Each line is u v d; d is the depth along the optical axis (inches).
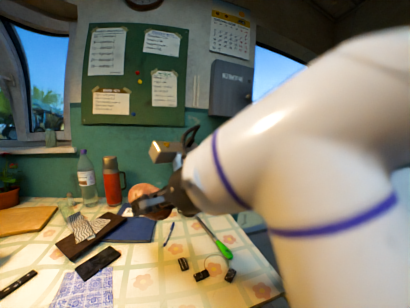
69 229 19.95
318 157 2.73
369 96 2.00
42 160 26.35
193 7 28.32
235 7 30.58
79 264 14.31
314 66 3.02
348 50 2.33
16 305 9.42
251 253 19.65
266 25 34.57
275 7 33.70
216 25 30.76
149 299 12.29
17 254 13.05
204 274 15.80
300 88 3.07
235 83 32.67
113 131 30.55
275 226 3.58
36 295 9.89
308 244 2.69
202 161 5.19
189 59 31.62
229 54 33.59
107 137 30.43
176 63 30.51
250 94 34.47
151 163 34.86
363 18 33.98
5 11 20.49
